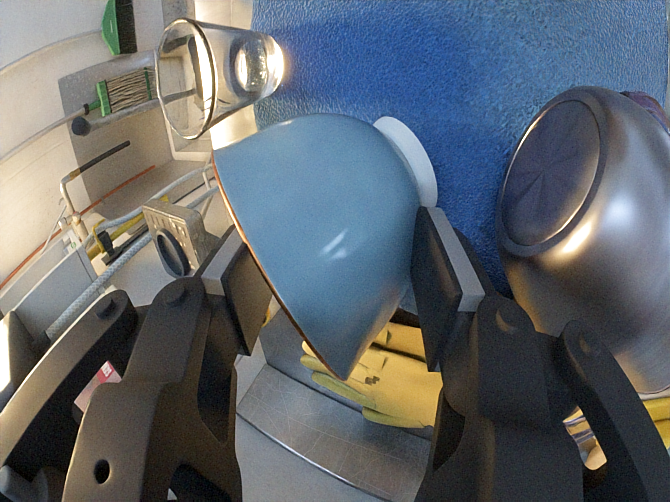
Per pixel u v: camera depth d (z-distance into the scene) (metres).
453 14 0.076
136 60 0.869
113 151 0.731
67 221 0.605
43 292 0.287
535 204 0.055
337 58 0.111
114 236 0.579
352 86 0.116
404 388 0.188
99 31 0.596
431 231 0.058
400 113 0.112
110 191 0.948
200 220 0.381
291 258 0.060
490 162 0.101
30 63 0.368
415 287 0.073
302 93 0.130
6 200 0.442
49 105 0.536
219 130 0.173
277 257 0.058
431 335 0.054
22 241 0.551
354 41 0.103
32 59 0.370
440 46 0.087
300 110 0.136
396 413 0.217
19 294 0.293
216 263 0.051
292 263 0.060
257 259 0.057
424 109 0.106
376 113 0.118
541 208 0.052
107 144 0.883
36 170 0.563
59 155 0.658
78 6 0.459
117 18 0.643
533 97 0.076
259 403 0.302
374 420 0.242
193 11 0.972
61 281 0.327
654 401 0.064
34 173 0.557
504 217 0.071
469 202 0.117
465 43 0.080
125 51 0.760
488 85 0.085
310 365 0.244
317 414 0.292
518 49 0.069
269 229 0.059
